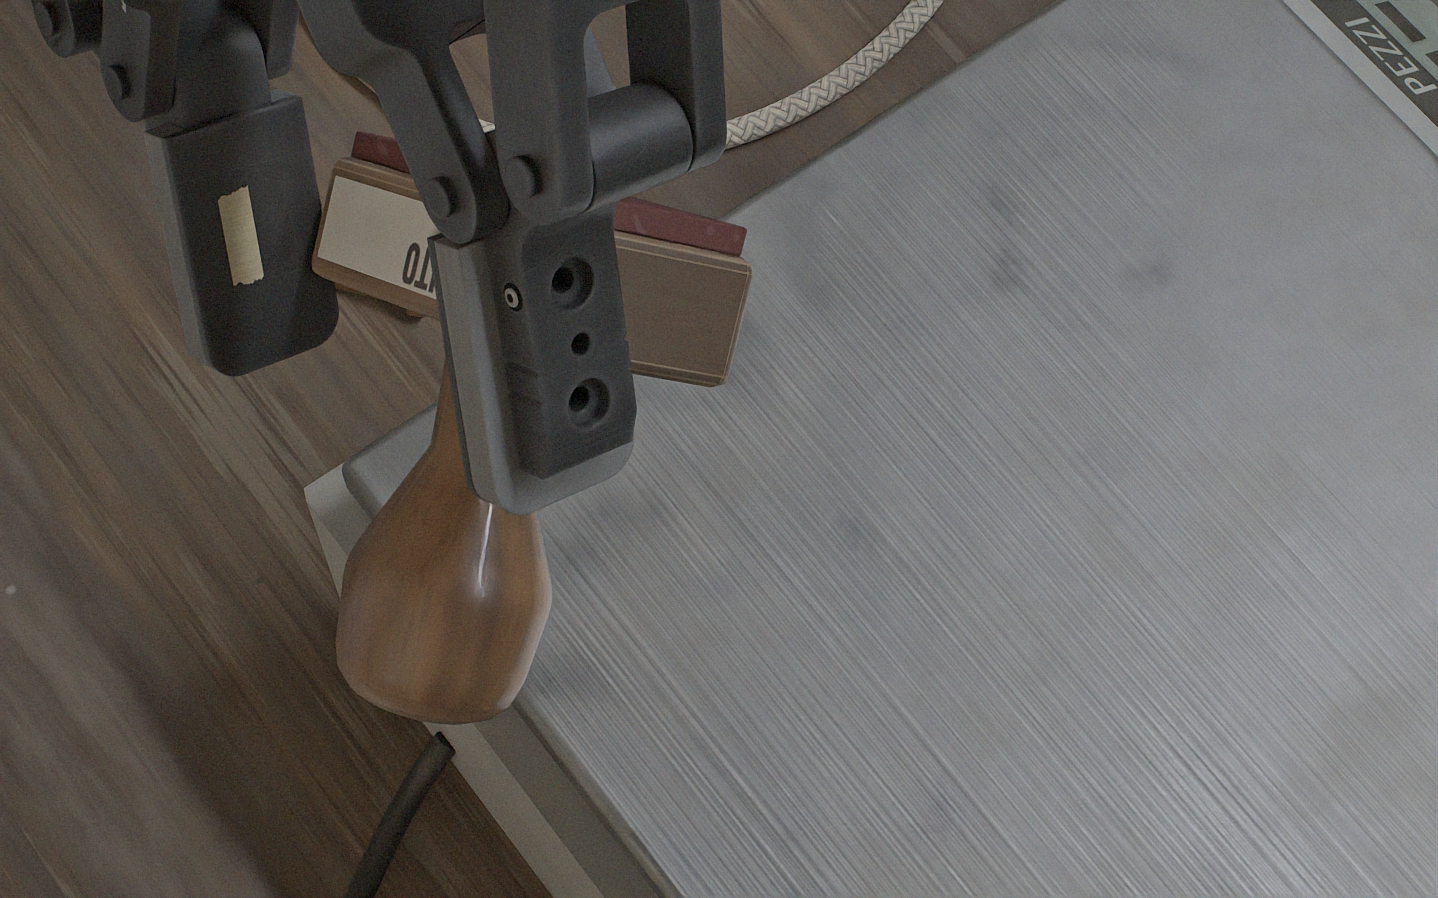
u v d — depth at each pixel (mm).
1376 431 592
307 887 656
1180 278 607
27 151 741
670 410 594
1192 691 567
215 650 681
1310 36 634
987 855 552
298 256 408
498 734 584
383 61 331
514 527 388
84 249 729
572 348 347
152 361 715
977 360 599
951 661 570
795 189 617
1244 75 630
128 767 669
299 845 660
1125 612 574
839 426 592
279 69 401
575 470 359
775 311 604
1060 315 604
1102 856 552
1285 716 565
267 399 710
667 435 591
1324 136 623
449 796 665
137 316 720
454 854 659
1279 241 611
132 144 742
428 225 381
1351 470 588
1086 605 575
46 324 719
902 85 750
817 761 560
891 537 581
